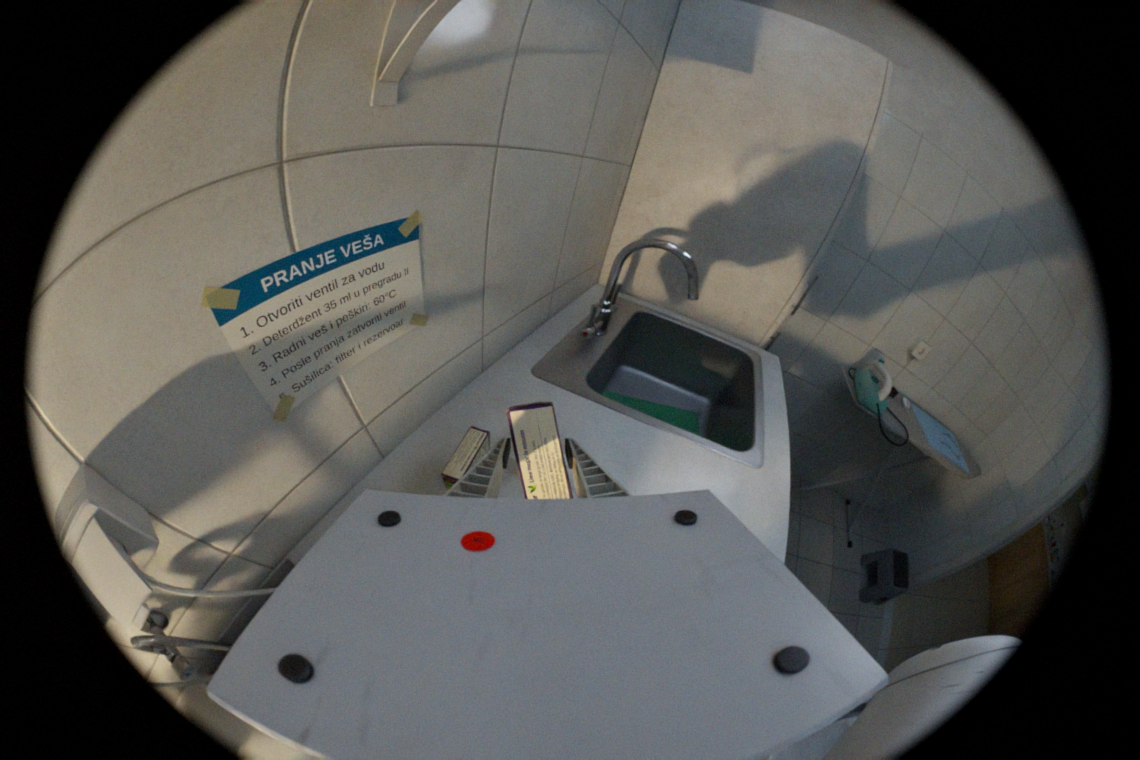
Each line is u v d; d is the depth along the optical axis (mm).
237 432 175
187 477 125
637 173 687
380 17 63
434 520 70
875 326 907
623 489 126
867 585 985
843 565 1108
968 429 800
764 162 528
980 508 586
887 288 794
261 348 177
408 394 400
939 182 403
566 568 56
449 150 236
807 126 405
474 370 545
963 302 594
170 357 101
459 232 329
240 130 68
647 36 308
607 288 650
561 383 585
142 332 74
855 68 199
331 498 321
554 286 680
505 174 331
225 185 87
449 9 73
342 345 260
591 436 505
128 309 58
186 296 100
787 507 443
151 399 90
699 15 268
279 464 229
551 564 57
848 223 742
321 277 202
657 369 989
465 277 389
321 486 298
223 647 87
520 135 301
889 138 427
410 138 190
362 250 226
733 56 343
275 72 51
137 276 57
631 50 318
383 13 60
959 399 786
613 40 265
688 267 545
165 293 83
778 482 484
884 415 773
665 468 478
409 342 354
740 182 593
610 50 283
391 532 62
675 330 878
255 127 76
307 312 206
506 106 247
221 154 69
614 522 74
